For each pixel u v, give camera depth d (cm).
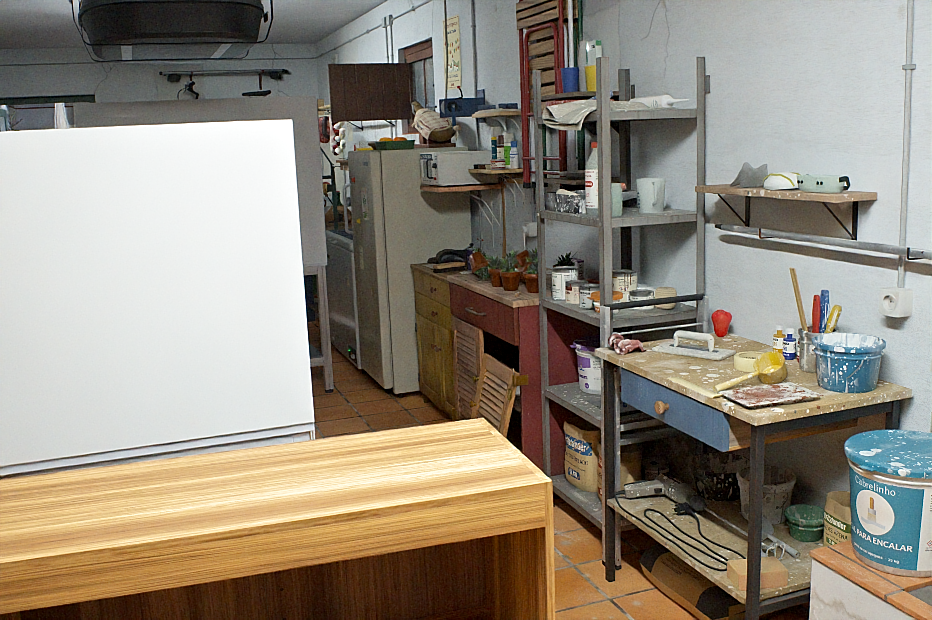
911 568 207.1
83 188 169.5
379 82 630.0
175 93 877.4
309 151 519.7
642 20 340.2
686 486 288.4
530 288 369.1
